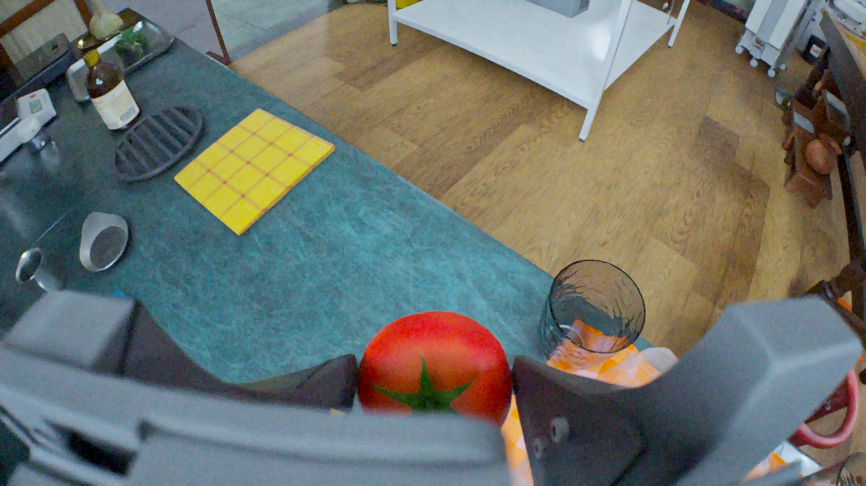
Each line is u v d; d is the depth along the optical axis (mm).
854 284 886
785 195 1649
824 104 1761
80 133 591
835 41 1378
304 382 90
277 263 440
